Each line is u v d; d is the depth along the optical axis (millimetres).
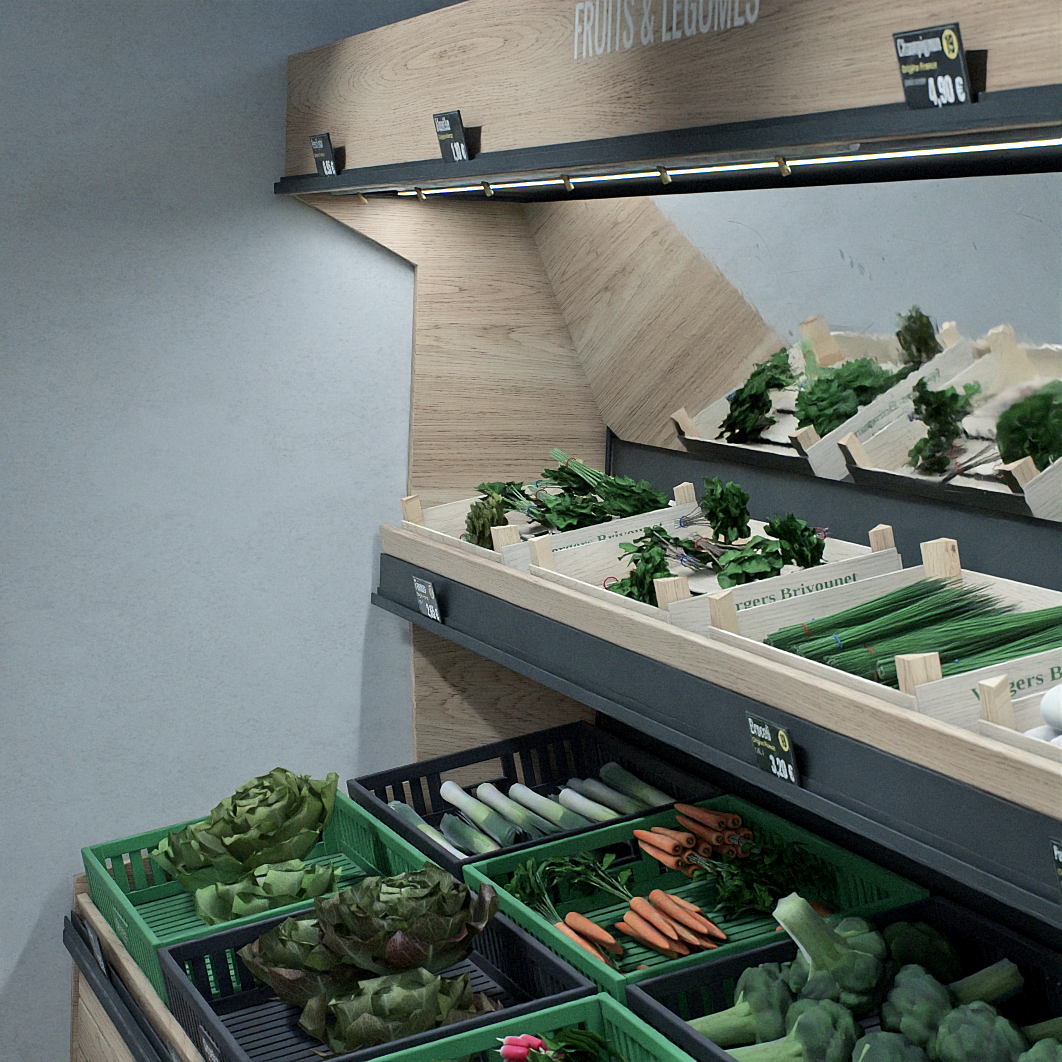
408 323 4200
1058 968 2844
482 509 3724
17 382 4017
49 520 4052
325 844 4175
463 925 3189
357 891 3290
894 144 2480
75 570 4072
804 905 2853
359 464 4197
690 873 3525
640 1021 2884
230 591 4152
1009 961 2905
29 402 4025
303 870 3639
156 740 4138
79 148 4012
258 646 4175
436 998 3079
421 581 3886
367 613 4225
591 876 3474
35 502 4043
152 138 4045
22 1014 4114
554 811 3961
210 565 4138
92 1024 3968
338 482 4189
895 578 3005
